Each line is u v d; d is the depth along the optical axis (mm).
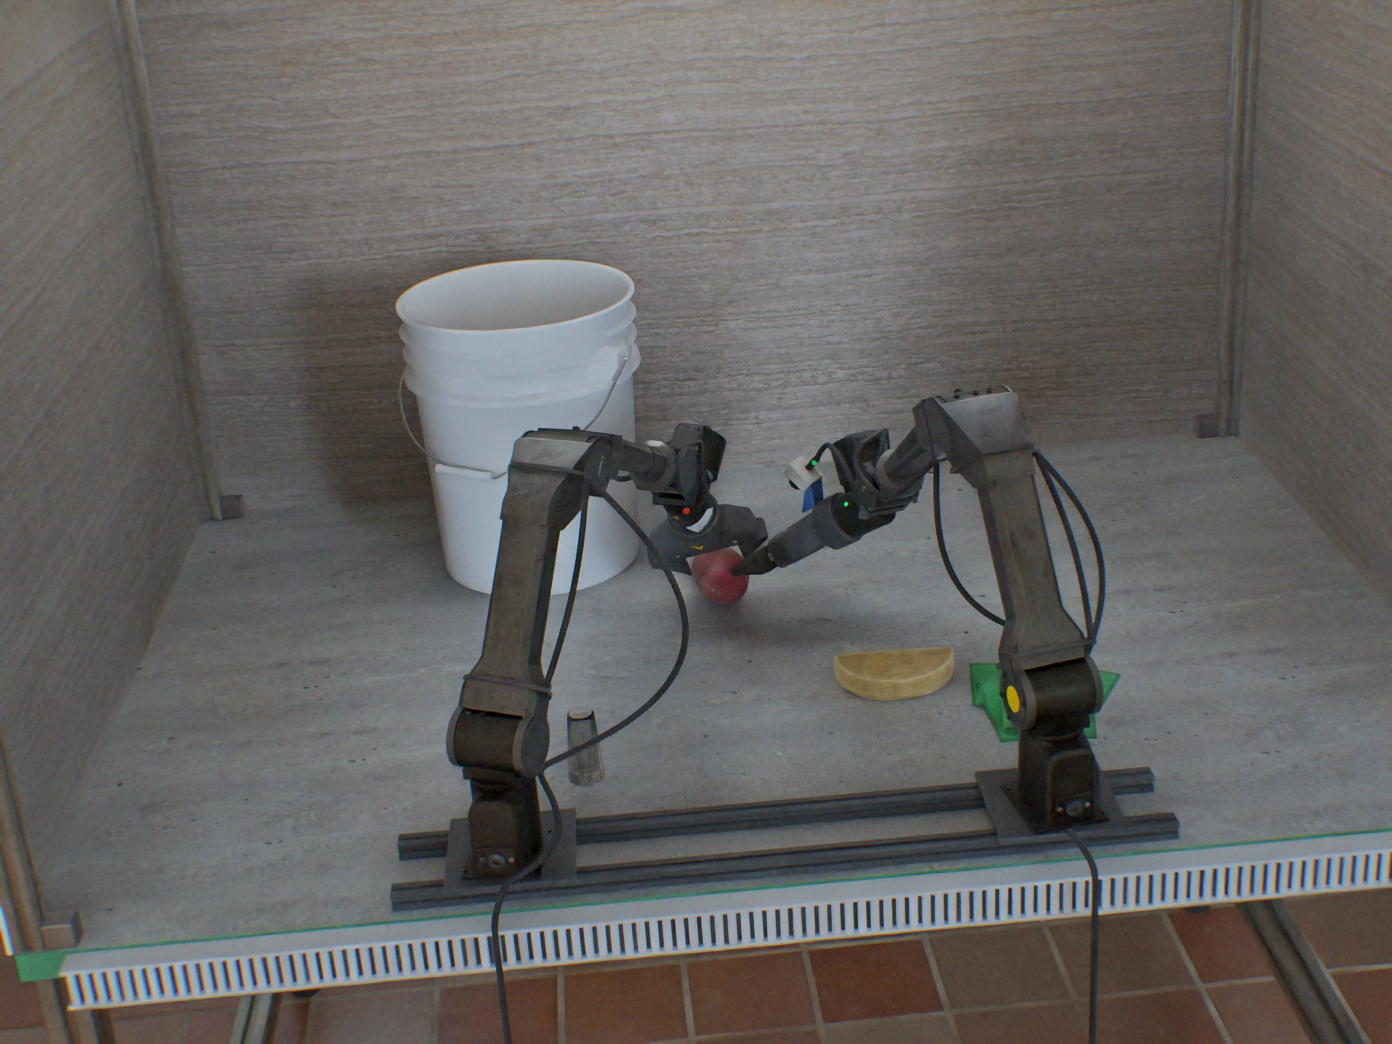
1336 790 1956
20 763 1898
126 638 2323
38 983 1858
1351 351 2371
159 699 2285
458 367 2352
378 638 2398
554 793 2040
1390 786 1957
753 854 1877
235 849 1977
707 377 2773
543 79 2589
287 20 2534
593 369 2380
